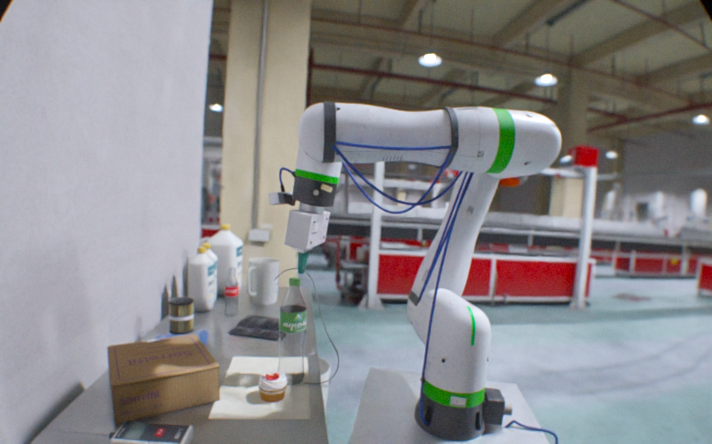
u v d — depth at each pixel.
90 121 0.788
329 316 4.204
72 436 0.563
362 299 5.064
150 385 0.660
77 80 0.716
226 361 0.947
